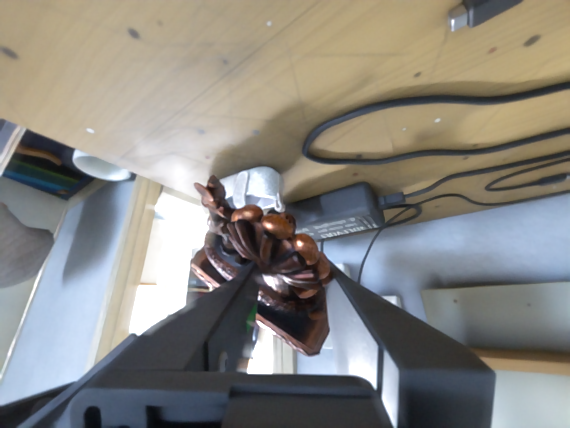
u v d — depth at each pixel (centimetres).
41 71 14.5
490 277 35.5
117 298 106.8
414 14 12.2
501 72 15.4
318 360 46.0
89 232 155.0
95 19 12.0
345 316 8.4
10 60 13.9
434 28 12.9
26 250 127.0
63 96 16.2
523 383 28.5
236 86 15.9
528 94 16.6
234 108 17.6
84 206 183.0
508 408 28.5
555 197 34.2
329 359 44.9
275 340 51.7
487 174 27.6
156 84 15.6
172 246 385.8
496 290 32.4
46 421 9.6
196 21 12.2
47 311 153.1
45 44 13.1
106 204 153.2
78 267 145.5
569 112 18.8
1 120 43.9
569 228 32.5
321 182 28.3
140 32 12.7
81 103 16.8
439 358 5.1
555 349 27.9
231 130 19.7
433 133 20.7
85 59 13.9
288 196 31.6
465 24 11.8
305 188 29.6
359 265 47.3
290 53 13.9
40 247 134.0
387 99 17.2
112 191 154.6
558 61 14.8
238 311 8.4
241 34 12.9
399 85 16.1
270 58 14.2
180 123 18.8
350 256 48.9
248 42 13.3
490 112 18.6
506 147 22.1
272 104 17.3
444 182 27.1
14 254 120.4
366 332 6.4
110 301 104.8
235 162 24.0
